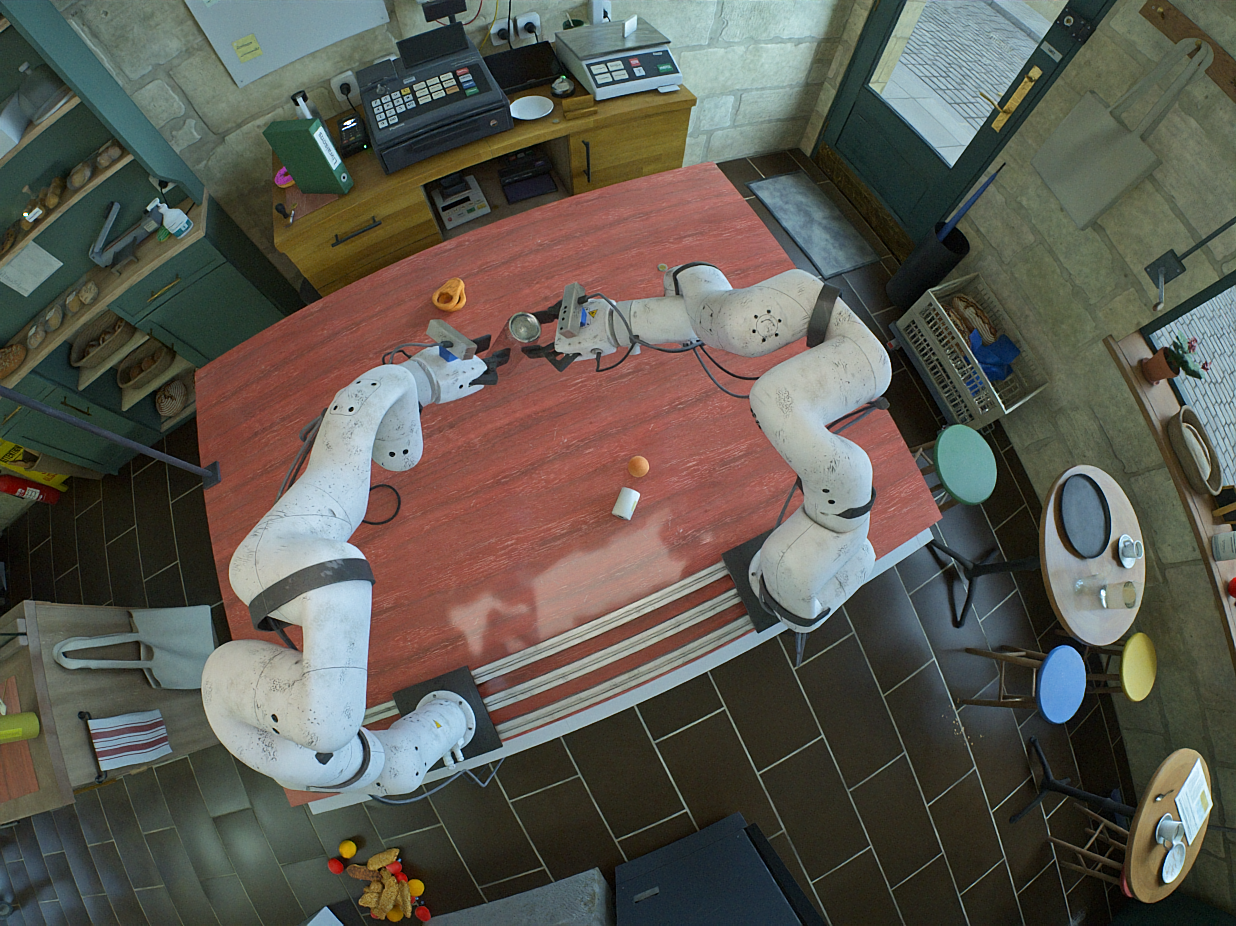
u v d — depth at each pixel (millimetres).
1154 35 587
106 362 1283
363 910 1353
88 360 1216
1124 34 660
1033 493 1875
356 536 949
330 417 462
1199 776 837
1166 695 1277
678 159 1512
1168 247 886
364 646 381
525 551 952
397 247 1352
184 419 1848
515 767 1561
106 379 1436
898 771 1560
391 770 527
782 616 600
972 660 1675
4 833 1159
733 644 917
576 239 1153
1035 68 988
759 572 891
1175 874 738
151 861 1290
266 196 1362
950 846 1457
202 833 1372
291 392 1032
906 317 1807
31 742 674
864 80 1714
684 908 1059
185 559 1700
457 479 986
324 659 329
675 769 1573
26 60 463
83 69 552
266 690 321
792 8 1446
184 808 1395
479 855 1458
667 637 916
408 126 1029
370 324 1081
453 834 1477
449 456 999
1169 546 1206
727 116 2012
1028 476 1898
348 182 1095
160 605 1637
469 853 1459
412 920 1358
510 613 920
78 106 653
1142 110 748
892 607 1736
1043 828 1447
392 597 919
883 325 2070
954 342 1609
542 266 1128
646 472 967
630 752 1588
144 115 818
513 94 1232
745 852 1224
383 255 1351
